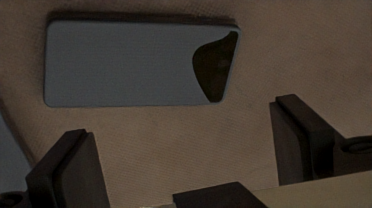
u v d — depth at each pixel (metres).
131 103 0.352
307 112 0.108
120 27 0.314
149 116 0.383
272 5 0.357
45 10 0.308
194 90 0.362
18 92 0.336
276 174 0.469
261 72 0.391
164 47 0.333
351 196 0.051
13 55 0.319
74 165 0.110
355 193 0.052
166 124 0.393
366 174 0.059
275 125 0.126
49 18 0.303
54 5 0.308
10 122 0.343
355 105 0.447
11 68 0.324
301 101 0.119
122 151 0.396
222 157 0.433
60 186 0.098
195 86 0.360
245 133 0.425
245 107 0.407
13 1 0.298
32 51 0.322
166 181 0.430
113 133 0.382
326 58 0.403
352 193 0.052
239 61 0.378
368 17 0.391
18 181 0.362
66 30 0.304
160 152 0.408
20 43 0.316
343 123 0.456
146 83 0.346
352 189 0.053
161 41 0.330
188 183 0.440
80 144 0.120
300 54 0.392
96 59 0.323
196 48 0.341
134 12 0.328
